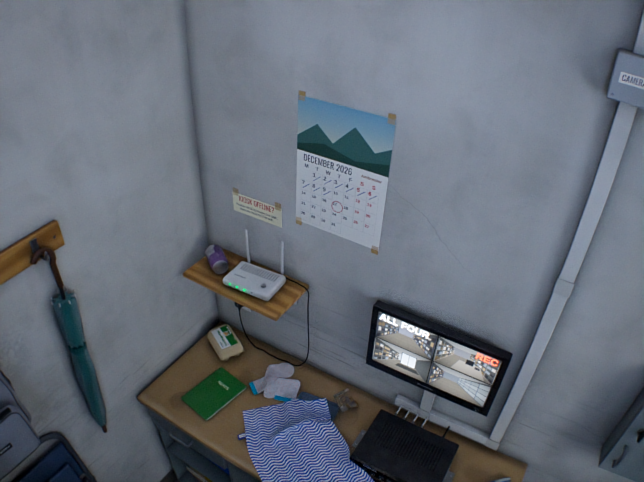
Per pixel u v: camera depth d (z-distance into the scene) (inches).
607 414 52.52
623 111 36.09
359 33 45.78
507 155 44.42
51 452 56.74
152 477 81.82
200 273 69.07
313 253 64.51
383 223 56.10
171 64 56.66
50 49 42.10
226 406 70.30
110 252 58.39
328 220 60.15
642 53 33.04
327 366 75.60
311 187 58.89
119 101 51.95
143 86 54.18
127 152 55.62
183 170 65.25
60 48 43.02
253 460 63.27
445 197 50.20
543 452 61.00
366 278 61.83
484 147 45.24
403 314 58.20
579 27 35.40
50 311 52.63
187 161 65.33
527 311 51.75
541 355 52.55
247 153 61.60
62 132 46.84
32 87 41.95
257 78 54.82
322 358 75.20
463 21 40.18
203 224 73.00
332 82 50.16
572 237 44.88
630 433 47.85
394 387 69.86
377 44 45.45
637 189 39.27
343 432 67.62
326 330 71.20
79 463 60.67
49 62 42.56
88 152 50.66
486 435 64.41
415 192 51.80
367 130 50.92
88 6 43.84
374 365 64.98
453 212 50.59
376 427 66.15
